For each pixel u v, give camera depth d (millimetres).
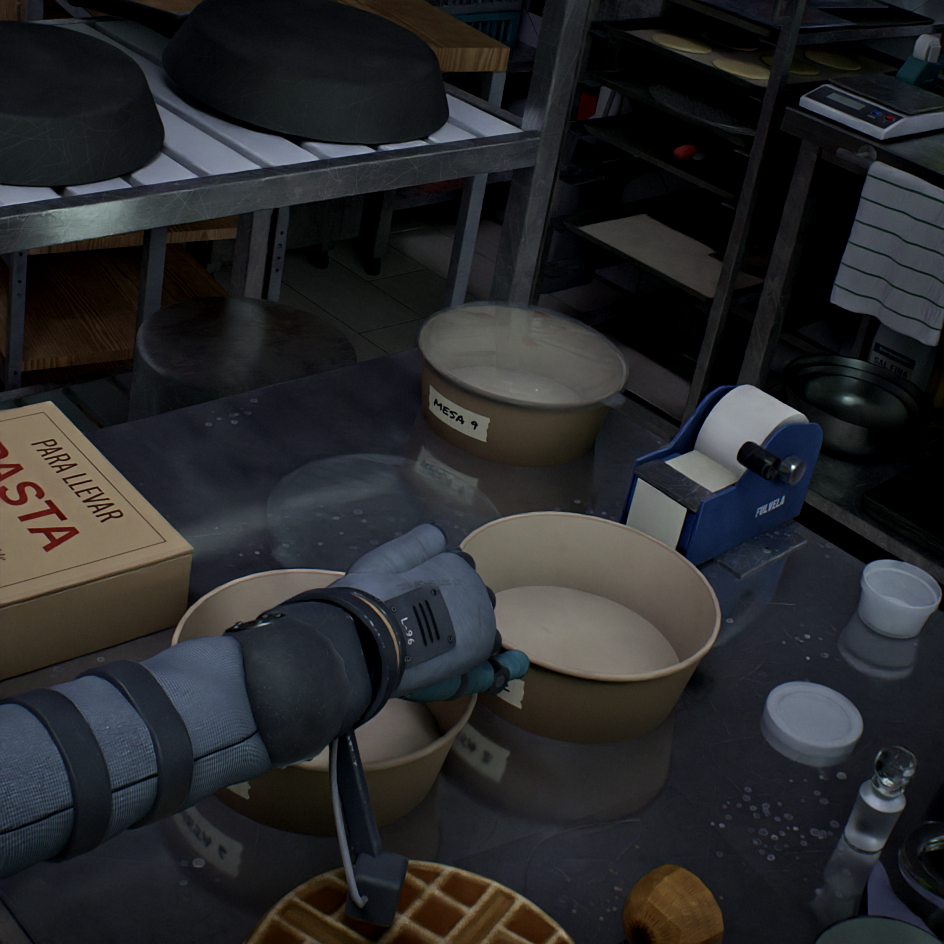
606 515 1133
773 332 2621
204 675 543
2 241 1036
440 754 788
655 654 960
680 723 912
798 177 2518
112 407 1662
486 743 869
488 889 708
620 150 3721
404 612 686
